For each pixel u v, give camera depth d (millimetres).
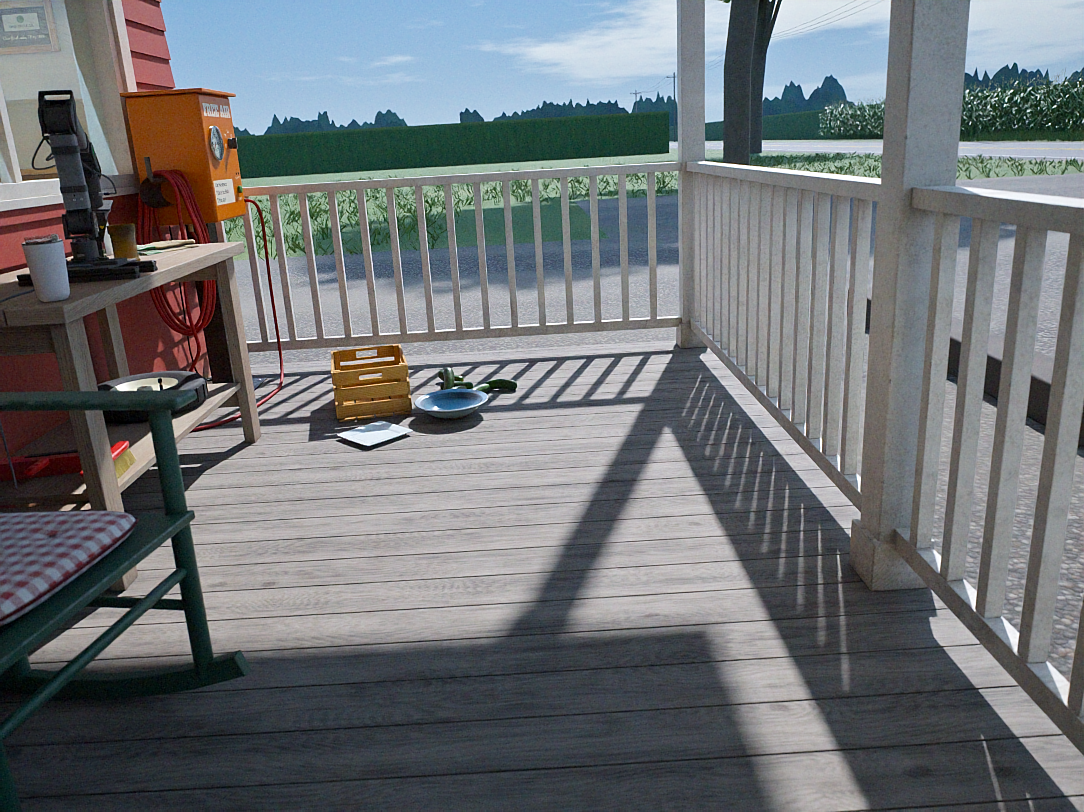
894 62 1693
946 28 1610
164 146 3477
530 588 2052
